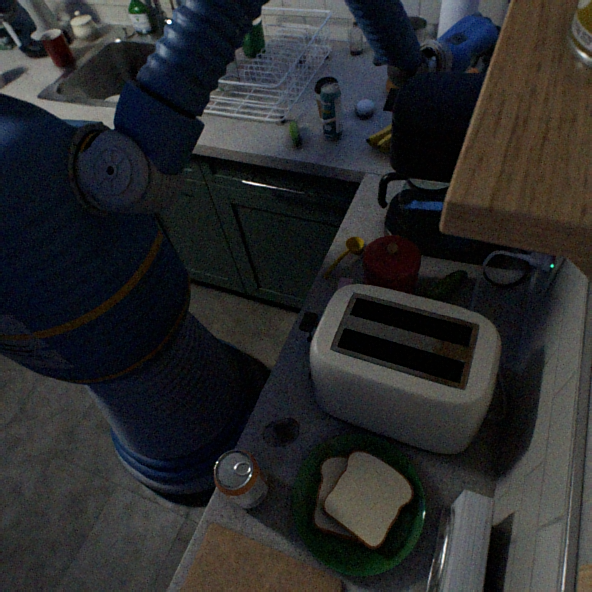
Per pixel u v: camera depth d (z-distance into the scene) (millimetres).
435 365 629
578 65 223
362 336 644
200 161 1377
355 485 674
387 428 694
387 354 657
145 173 664
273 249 1617
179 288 1031
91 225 743
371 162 1126
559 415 483
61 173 668
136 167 661
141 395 1198
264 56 1446
